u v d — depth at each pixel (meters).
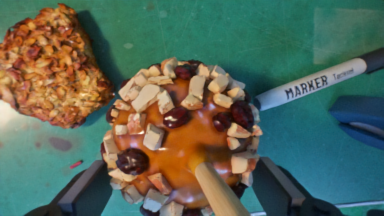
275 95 0.154
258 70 0.164
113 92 0.140
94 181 0.091
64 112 0.127
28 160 0.142
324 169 0.183
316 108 0.176
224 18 0.156
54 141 0.144
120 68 0.147
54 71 0.120
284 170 0.103
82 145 0.147
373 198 0.195
